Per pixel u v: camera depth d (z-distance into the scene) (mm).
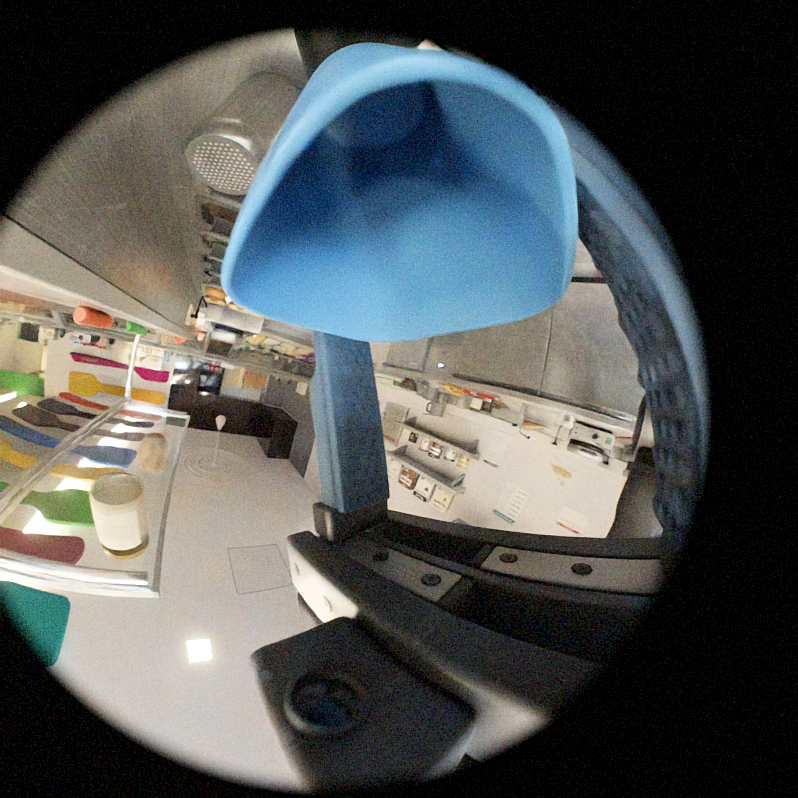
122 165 77
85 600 702
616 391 515
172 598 1152
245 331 1055
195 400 4579
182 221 276
